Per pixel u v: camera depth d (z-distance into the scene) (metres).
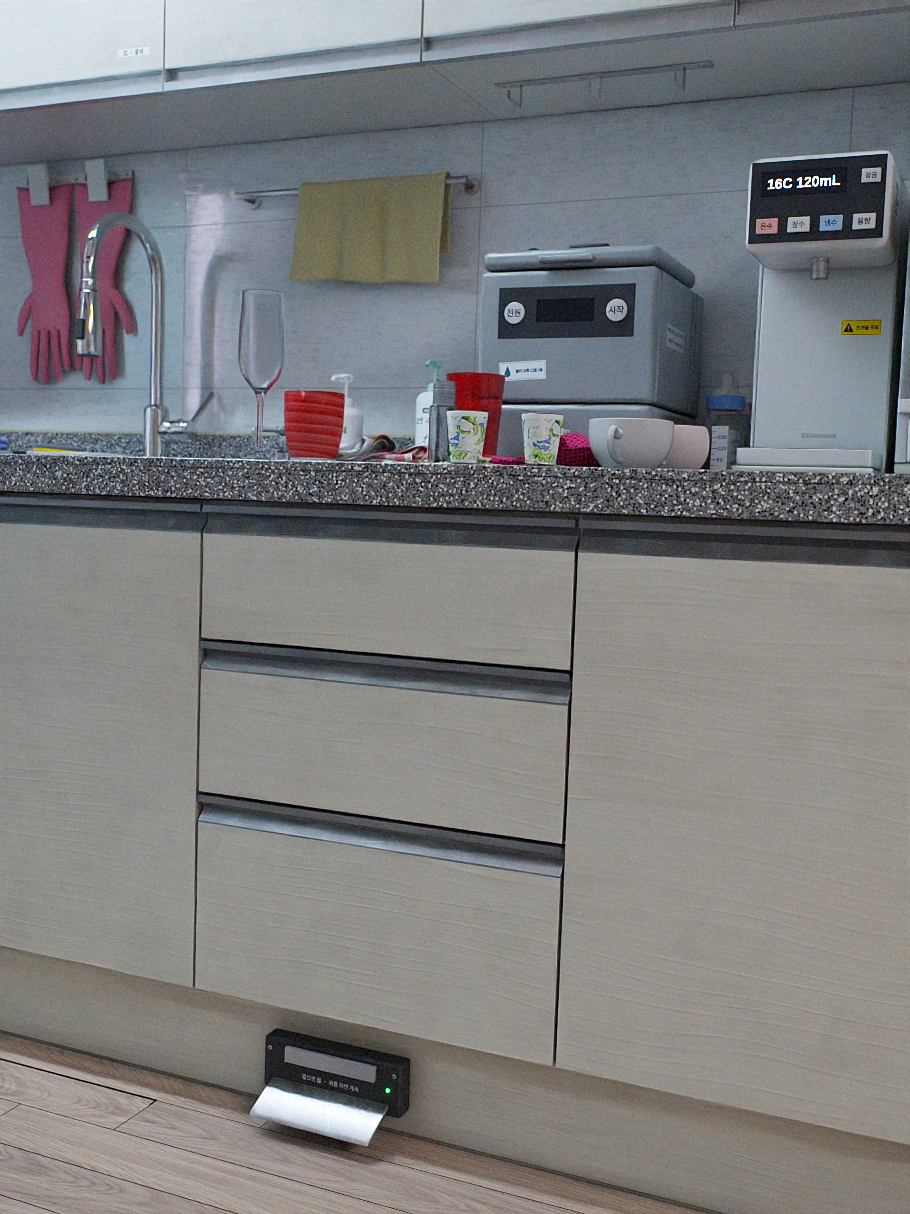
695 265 2.021
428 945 1.544
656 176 2.036
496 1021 1.515
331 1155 1.582
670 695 1.404
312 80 1.965
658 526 1.396
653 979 1.433
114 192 2.431
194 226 2.389
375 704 1.552
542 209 2.116
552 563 1.449
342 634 1.564
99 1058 1.829
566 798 1.472
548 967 1.484
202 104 2.107
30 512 1.761
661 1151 1.501
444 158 2.179
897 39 1.712
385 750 1.550
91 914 1.749
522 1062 1.565
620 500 1.392
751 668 1.367
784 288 1.702
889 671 1.310
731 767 1.382
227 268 2.366
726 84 1.917
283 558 1.590
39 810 1.774
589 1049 1.470
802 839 1.357
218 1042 1.745
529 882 1.486
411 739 1.535
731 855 1.389
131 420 2.475
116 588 1.696
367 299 2.255
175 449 2.430
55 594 1.738
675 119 2.019
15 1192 1.475
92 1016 1.831
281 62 1.961
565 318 1.794
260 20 1.953
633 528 1.407
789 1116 1.382
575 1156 1.545
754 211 1.575
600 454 1.501
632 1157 1.516
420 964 1.551
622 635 1.422
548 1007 1.487
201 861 1.670
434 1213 1.462
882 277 1.652
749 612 1.364
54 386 2.544
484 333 1.845
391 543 1.529
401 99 2.044
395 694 1.540
